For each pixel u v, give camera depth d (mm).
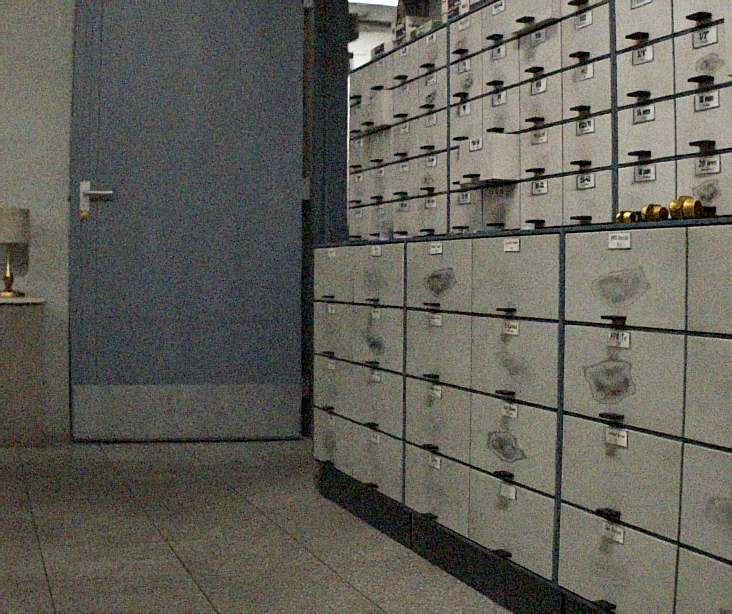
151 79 4483
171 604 2297
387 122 3160
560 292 2036
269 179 4596
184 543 2840
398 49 3123
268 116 4585
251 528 3030
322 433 3424
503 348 2257
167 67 4495
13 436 4316
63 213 4659
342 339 3233
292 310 4634
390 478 2869
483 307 2345
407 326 2753
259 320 4605
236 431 4604
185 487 3600
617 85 2042
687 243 1660
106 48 4441
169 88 4500
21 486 3531
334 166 4679
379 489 2947
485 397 2337
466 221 2696
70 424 4699
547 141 2304
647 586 1752
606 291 1882
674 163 1877
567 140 2227
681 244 1672
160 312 4526
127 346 4504
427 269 2631
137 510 3227
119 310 4492
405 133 3067
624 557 1821
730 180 1727
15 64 4561
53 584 2408
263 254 4602
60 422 4684
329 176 4661
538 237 2112
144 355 4519
